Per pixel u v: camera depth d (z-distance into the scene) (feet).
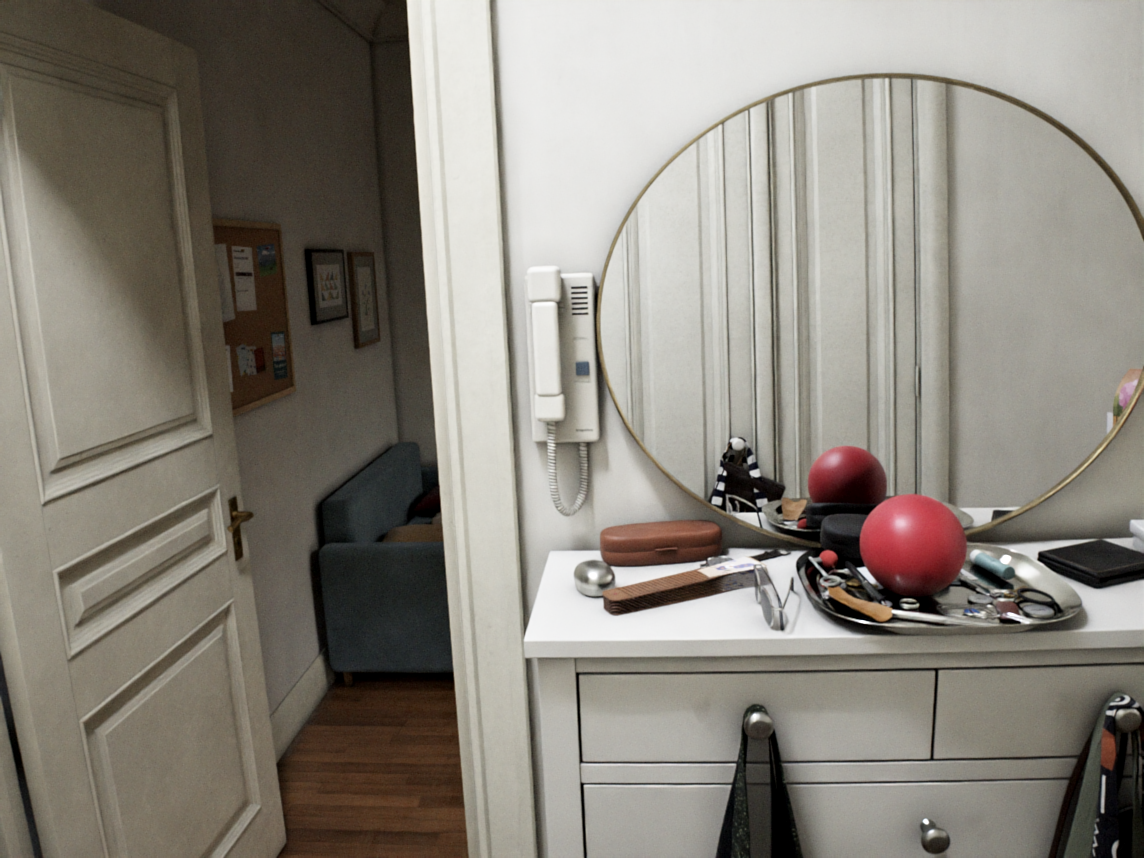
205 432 7.029
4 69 4.860
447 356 3.896
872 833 3.160
